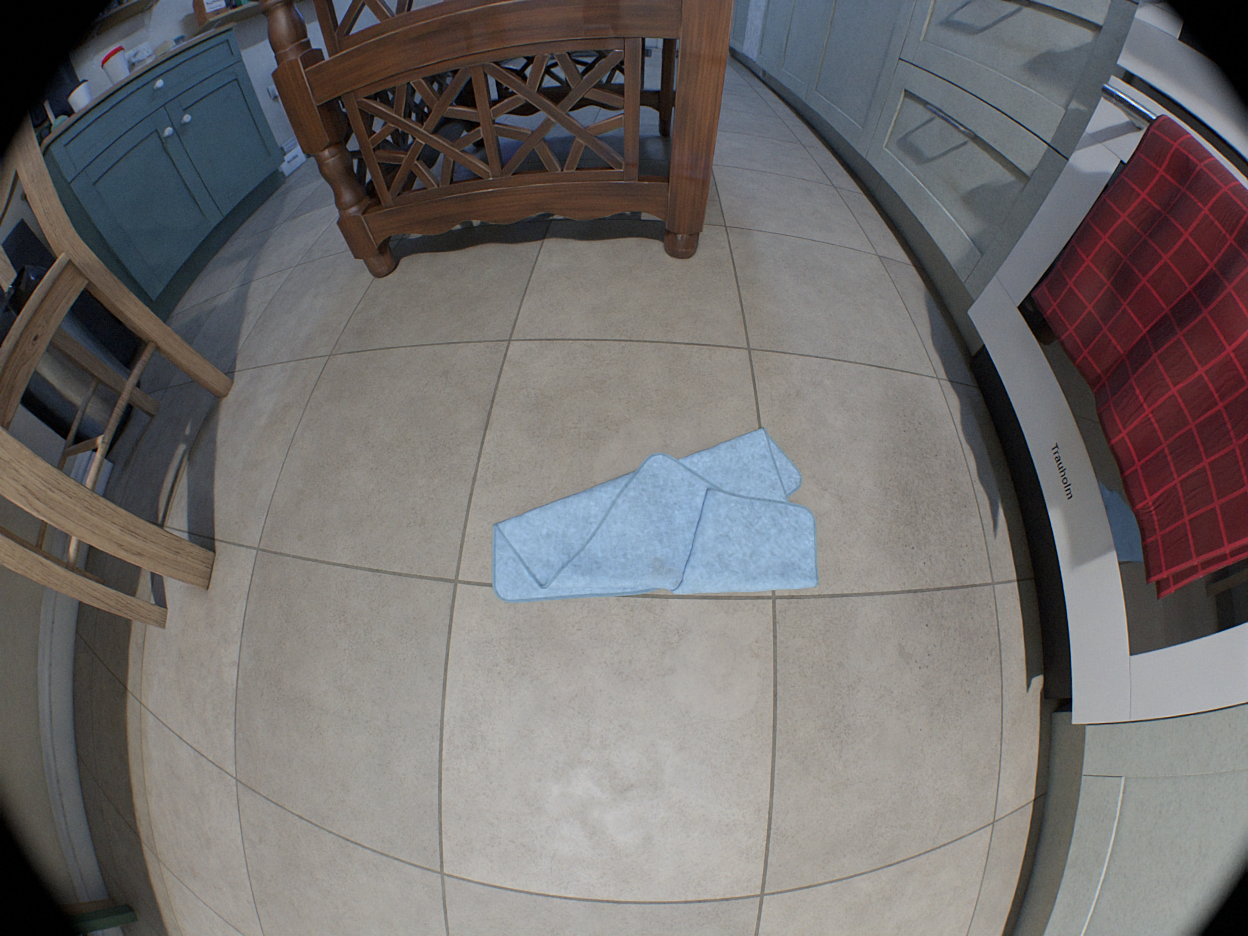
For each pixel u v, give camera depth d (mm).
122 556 212
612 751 334
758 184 753
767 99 1196
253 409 486
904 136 534
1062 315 242
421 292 577
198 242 655
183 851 169
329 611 372
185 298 687
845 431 479
